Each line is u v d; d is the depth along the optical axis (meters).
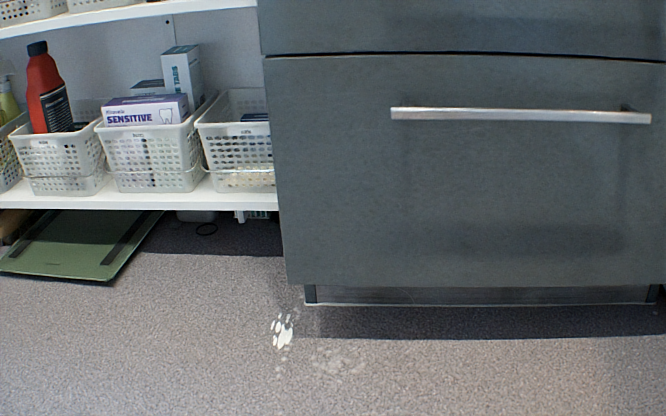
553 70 0.588
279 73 0.623
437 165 0.657
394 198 0.683
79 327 0.863
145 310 0.902
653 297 0.832
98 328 0.861
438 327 0.836
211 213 1.143
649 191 0.642
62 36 1.062
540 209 0.670
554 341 0.785
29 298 0.934
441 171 0.660
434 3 0.569
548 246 0.693
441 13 0.573
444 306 0.879
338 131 0.649
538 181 0.653
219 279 0.975
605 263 0.696
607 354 0.748
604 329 0.796
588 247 0.688
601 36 0.562
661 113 0.593
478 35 0.580
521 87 0.602
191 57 0.976
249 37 1.035
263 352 0.807
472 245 0.703
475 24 0.575
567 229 0.679
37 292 0.950
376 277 0.741
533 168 0.645
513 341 0.794
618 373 0.712
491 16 0.568
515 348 0.780
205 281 0.971
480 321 0.840
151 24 1.038
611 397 0.675
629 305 0.840
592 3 0.547
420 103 0.623
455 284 0.734
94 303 0.921
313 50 0.607
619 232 0.673
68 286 0.967
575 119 0.571
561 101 0.603
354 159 0.664
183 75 0.970
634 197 0.648
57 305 0.916
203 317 0.883
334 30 0.594
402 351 0.795
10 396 0.715
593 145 0.623
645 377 0.697
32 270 0.983
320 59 0.611
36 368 0.772
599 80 0.586
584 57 0.582
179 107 0.924
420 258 0.720
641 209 0.654
